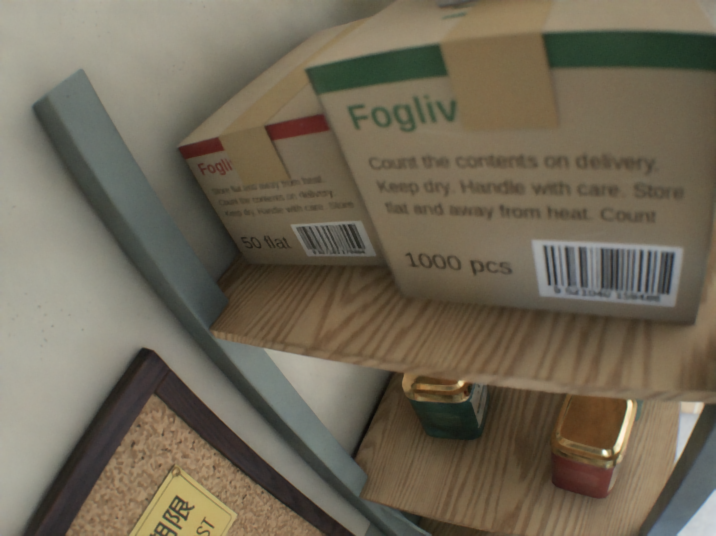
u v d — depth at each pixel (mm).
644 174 187
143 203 320
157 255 334
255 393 443
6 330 258
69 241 305
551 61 173
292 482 547
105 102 319
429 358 287
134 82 340
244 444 446
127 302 354
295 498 517
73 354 309
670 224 197
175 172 390
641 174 188
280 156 321
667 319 238
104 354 334
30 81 257
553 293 267
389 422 680
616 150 186
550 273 257
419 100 217
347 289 360
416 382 564
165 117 374
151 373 352
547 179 214
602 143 187
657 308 236
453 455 606
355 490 596
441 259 289
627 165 188
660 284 224
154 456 357
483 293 295
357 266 375
